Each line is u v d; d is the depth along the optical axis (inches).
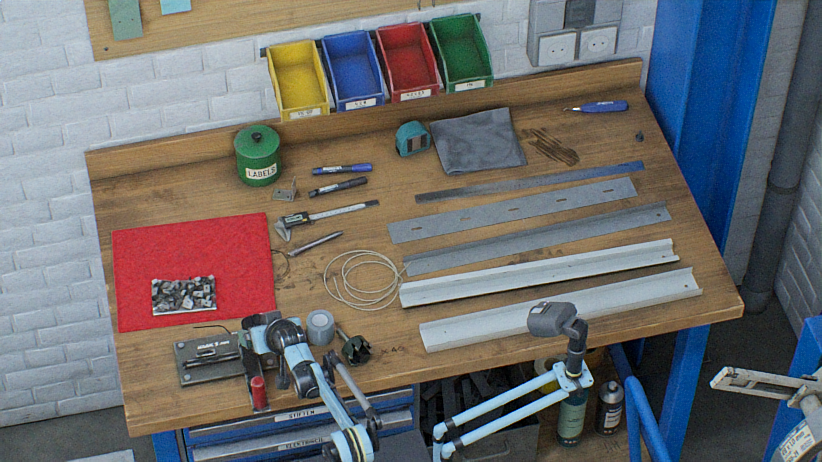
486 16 142.26
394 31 140.28
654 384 172.56
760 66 142.84
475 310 134.17
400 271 136.94
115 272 136.68
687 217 140.86
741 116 149.24
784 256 176.06
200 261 137.47
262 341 122.62
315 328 130.45
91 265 153.86
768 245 169.97
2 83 134.75
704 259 137.71
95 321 159.77
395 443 129.95
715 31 143.92
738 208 170.99
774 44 153.62
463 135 147.02
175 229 139.86
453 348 131.59
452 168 143.86
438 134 146.61
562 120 148.71
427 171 144.52
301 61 140.40
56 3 129.84
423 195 142.56
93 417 169.83
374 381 129.67
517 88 148.12
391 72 140.22
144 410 127.55
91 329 160.52
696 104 150.50
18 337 158.82
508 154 145.46
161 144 142.66
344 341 132.08
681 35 140.79
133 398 128.31
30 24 130.76
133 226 140.31
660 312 133.94
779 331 177.15
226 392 128.73
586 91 150.56
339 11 136.97
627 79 150.66
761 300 176.50
